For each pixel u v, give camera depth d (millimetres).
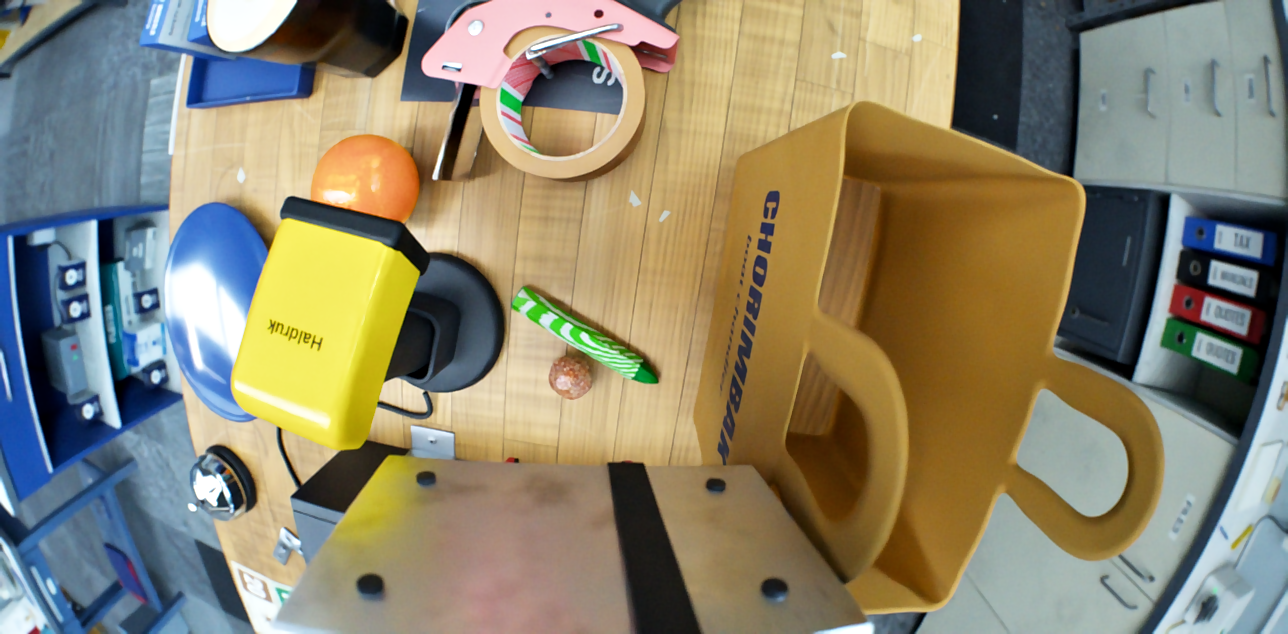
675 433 388
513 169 332
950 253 244
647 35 253
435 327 300
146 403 1119
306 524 295
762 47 309
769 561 109
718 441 279
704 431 326
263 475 404
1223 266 615
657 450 392
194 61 272
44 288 780
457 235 345
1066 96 1105
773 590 96
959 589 1381
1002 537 1244
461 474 138
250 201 331
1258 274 505
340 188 261
